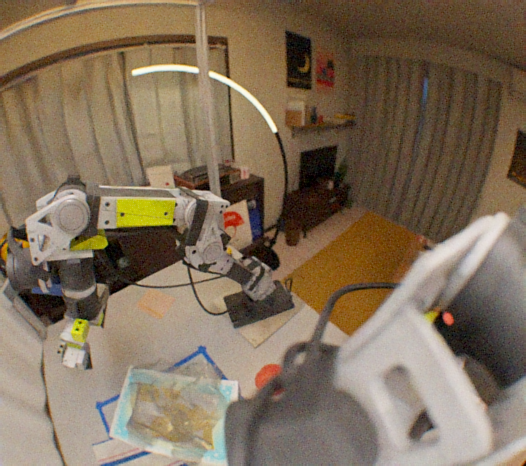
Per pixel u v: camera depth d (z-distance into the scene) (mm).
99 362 459
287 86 1627
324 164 2197
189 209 297
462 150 1363
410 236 2094
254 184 1258
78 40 572
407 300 55
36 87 548
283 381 54
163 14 774
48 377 360
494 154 1076
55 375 376
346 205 2671
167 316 629
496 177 1136
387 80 1700
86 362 213
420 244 1409
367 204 2641
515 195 961
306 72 1676
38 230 158
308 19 1357
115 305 653
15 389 203
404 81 1561
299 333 567
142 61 897
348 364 73
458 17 425
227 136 1497
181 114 1178
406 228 2270
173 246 1101
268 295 589
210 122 660
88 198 196
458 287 54
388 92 1764
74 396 343
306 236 2241
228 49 1148
